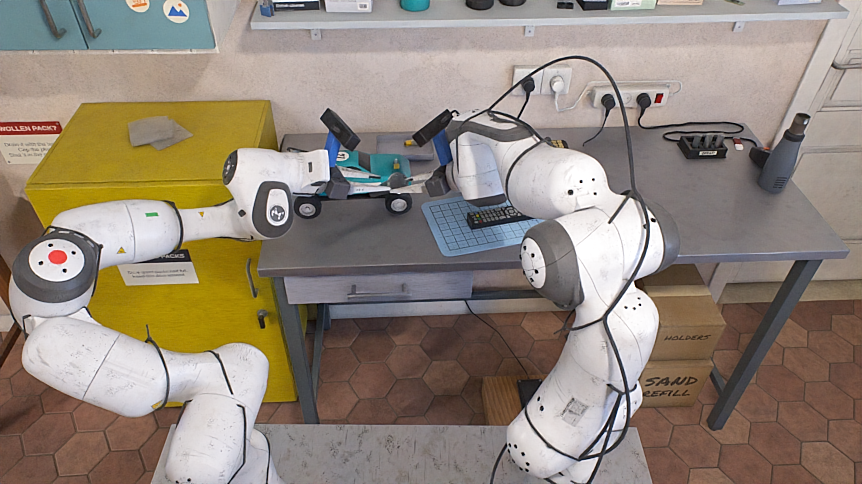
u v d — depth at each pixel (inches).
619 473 51.49
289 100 74.31
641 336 31.36
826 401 89.53
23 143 76.19
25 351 35.77
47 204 61.70
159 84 72.11
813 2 61.95
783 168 66.29
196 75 71.61
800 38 72.71
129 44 51.96
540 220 64.57
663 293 82.03
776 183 67.53
